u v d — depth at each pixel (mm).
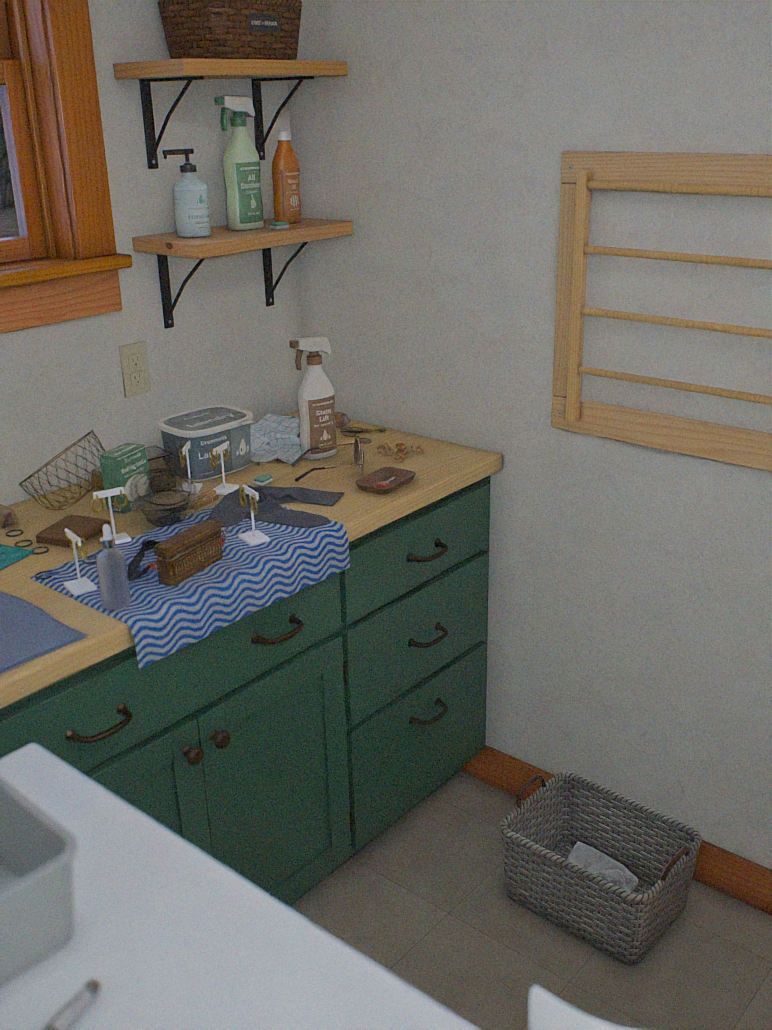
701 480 2024
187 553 1729
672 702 2230
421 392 2423
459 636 2382
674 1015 1982
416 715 2318
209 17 1975
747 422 1926
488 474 2291
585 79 1924
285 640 1909
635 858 2313
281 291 2538
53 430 2131
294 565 1843
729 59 1746
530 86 2001
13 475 2084
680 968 2089
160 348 2294
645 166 1882
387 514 2038
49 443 2131
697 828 2291
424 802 2604
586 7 1879
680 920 2211
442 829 2507
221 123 2146
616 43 1864
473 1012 2000
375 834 2339
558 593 2342
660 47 1815
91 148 2025
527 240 2112
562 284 2070
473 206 2171
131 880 968
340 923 2226
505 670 2522
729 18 1725
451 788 2655
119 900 944
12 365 2025
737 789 2190
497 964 2111
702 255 1845
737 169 1776
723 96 1771
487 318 2236
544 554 2334
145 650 1614
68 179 2010
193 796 1815
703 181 1821
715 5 1733
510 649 2490
